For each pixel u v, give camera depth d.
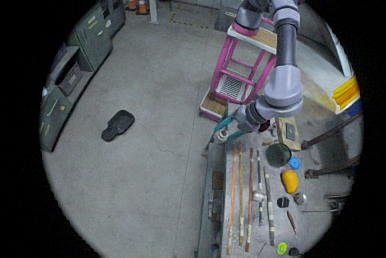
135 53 2.060
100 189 1.201
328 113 2.133
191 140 1.559
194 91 1.882
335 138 1.914
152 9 2.324
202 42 2.423
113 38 2.171
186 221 1.203
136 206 1.194
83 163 1.272
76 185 1.171
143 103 1.681
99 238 1.015
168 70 1.987
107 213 1.124
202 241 0.956
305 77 2.467
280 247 0.528
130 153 1.396
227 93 1.589
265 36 0.904
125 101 1.657
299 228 0.577
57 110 1.198
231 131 0.758
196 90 1.895
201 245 0.943
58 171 1.184
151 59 2.044
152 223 1.153
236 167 0.672
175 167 1.404
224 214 0.545
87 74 1.633
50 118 1.117
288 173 0.635
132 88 1.757
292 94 0.301
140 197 1.233
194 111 1.738
